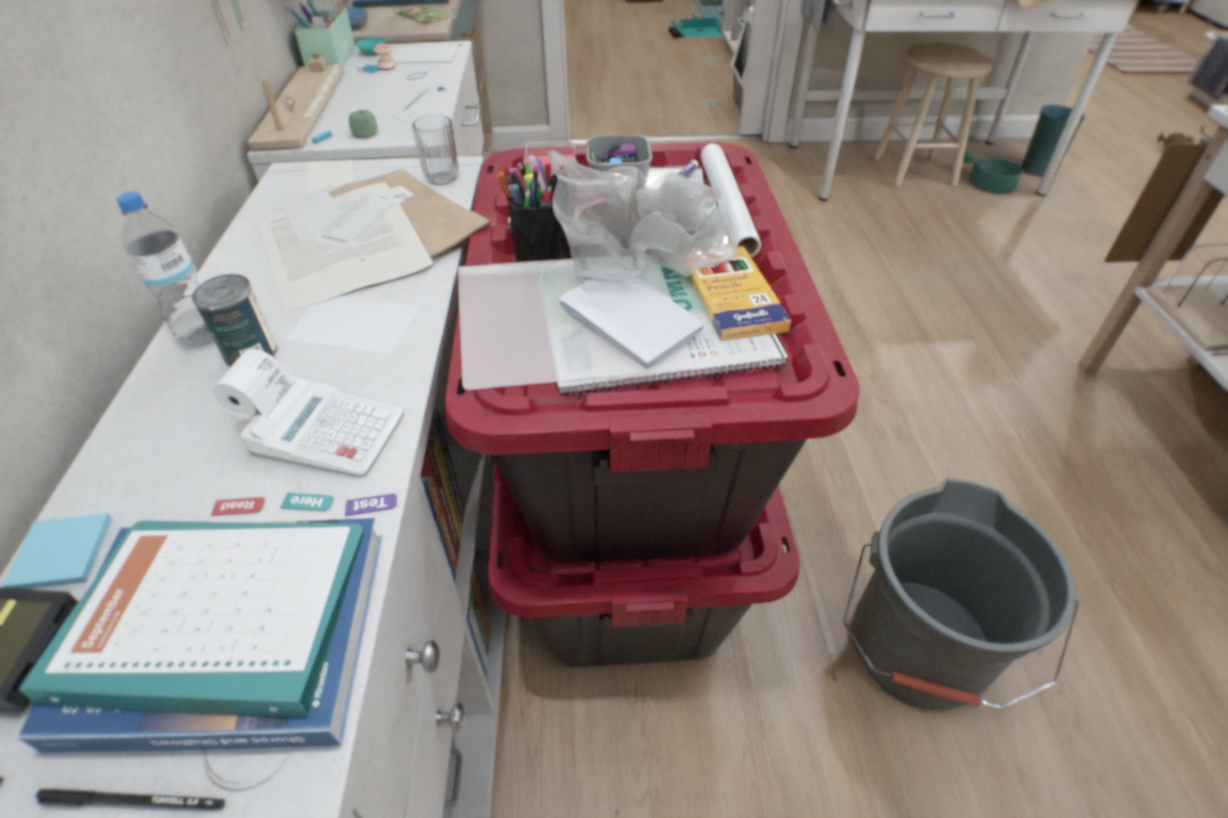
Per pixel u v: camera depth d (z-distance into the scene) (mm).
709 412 781
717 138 3005
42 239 801
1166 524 1575
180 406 820
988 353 2002
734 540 1053
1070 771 1205
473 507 1162
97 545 674
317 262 1018
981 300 2182
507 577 1060
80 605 582
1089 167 2828
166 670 535
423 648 713
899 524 1305
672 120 3141
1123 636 1384
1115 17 2162
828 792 1192
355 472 736
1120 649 1364
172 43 1088
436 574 857
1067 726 1261
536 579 1048
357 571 625
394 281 995
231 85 1284
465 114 1606
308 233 1079
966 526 1311
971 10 2133
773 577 1056
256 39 1394
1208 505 1611
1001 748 1237
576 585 1050
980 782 1197
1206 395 1874
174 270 818
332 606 584
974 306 2160
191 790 523
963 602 1423
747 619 1426
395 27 1765
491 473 1320
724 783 1205
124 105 963
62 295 832
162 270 809
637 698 1313
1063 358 1986
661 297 885
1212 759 1210
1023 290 2219
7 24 750
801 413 779
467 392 806
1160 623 1402
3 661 561
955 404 1857
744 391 826
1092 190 2689
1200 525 1571
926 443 1760
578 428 765
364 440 765
